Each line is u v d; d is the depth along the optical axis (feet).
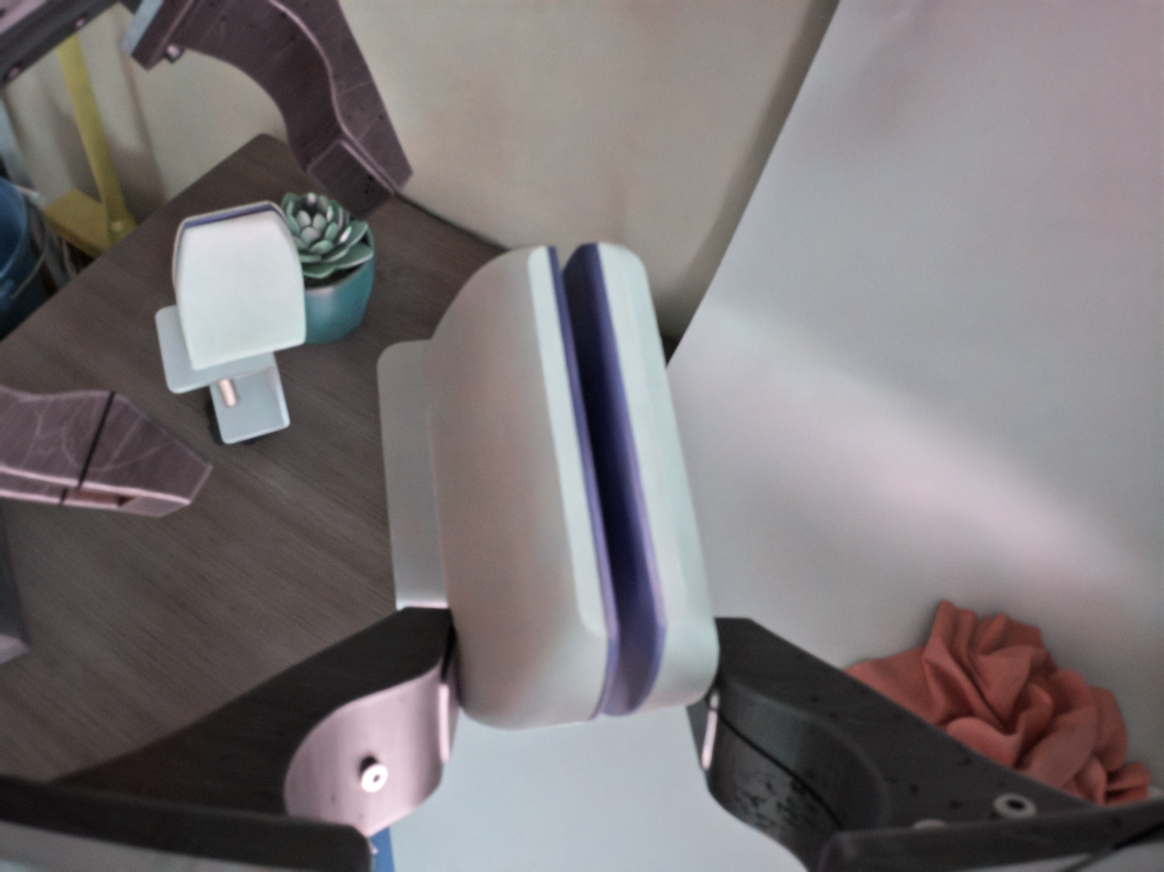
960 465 1.694
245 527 1.531
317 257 1.591
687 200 1.673
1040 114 1.102
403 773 0.344
